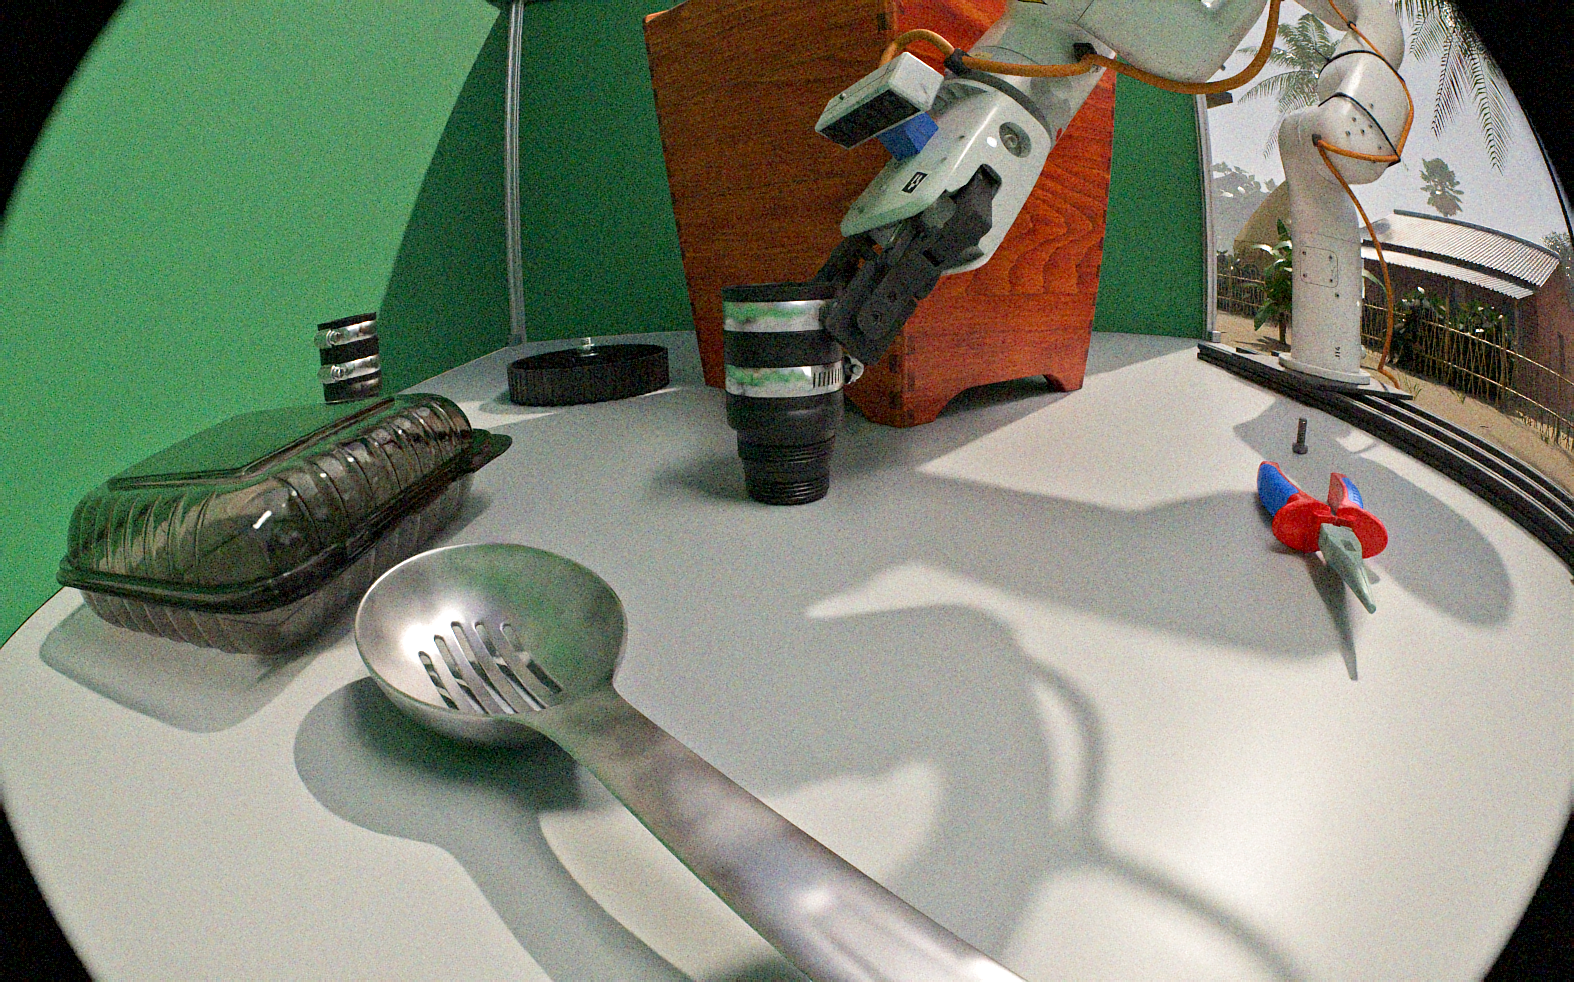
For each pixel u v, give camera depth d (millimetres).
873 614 266
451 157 861
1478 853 95
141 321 353
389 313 756
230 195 437
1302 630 228
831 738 199
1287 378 643
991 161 338
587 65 1003
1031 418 542
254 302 504
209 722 185
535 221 1092
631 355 760
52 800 110
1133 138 1008
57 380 259
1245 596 258
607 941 131
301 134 521
